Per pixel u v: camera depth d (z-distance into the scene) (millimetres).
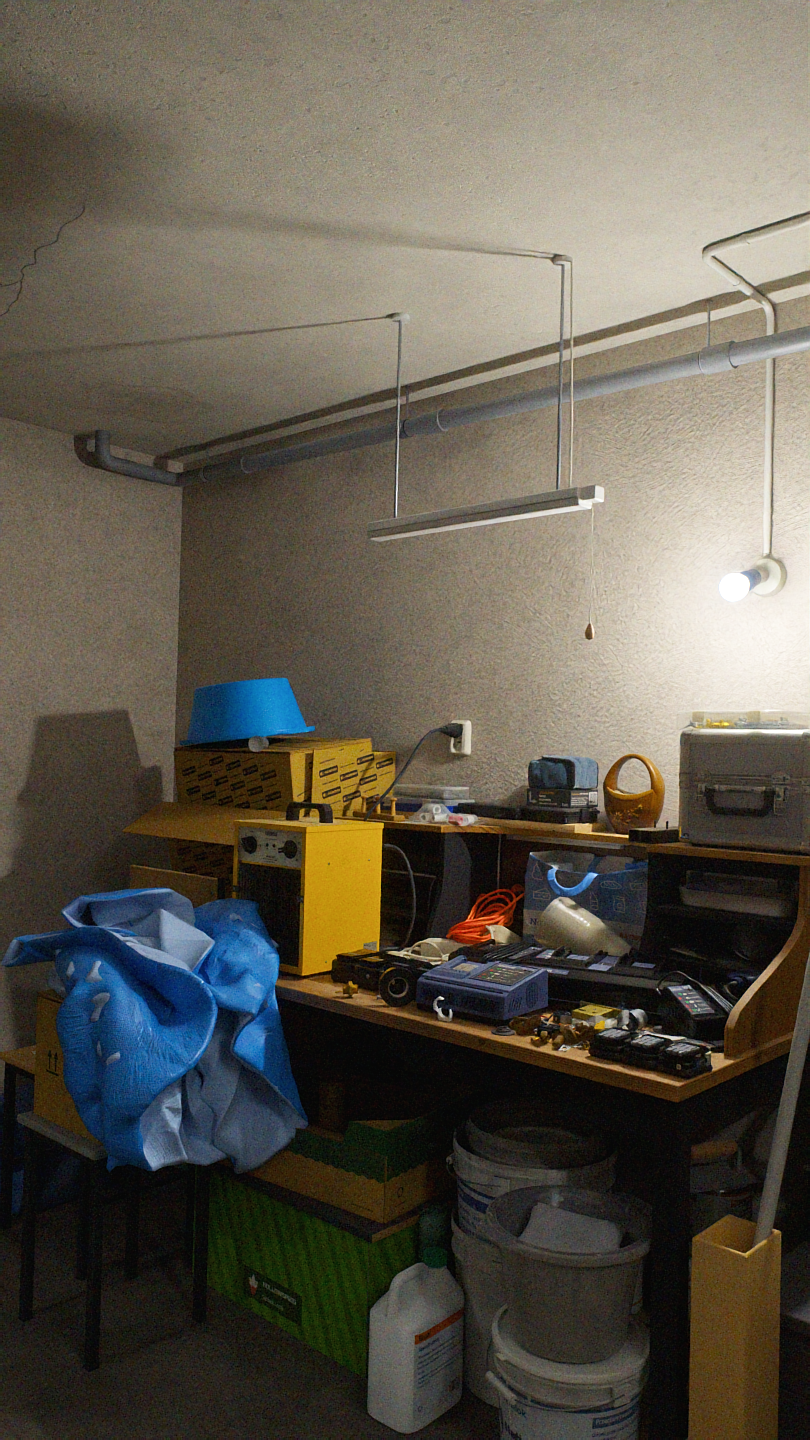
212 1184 2557
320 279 2459
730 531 2582
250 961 2395
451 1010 2116
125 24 1605
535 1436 1804
